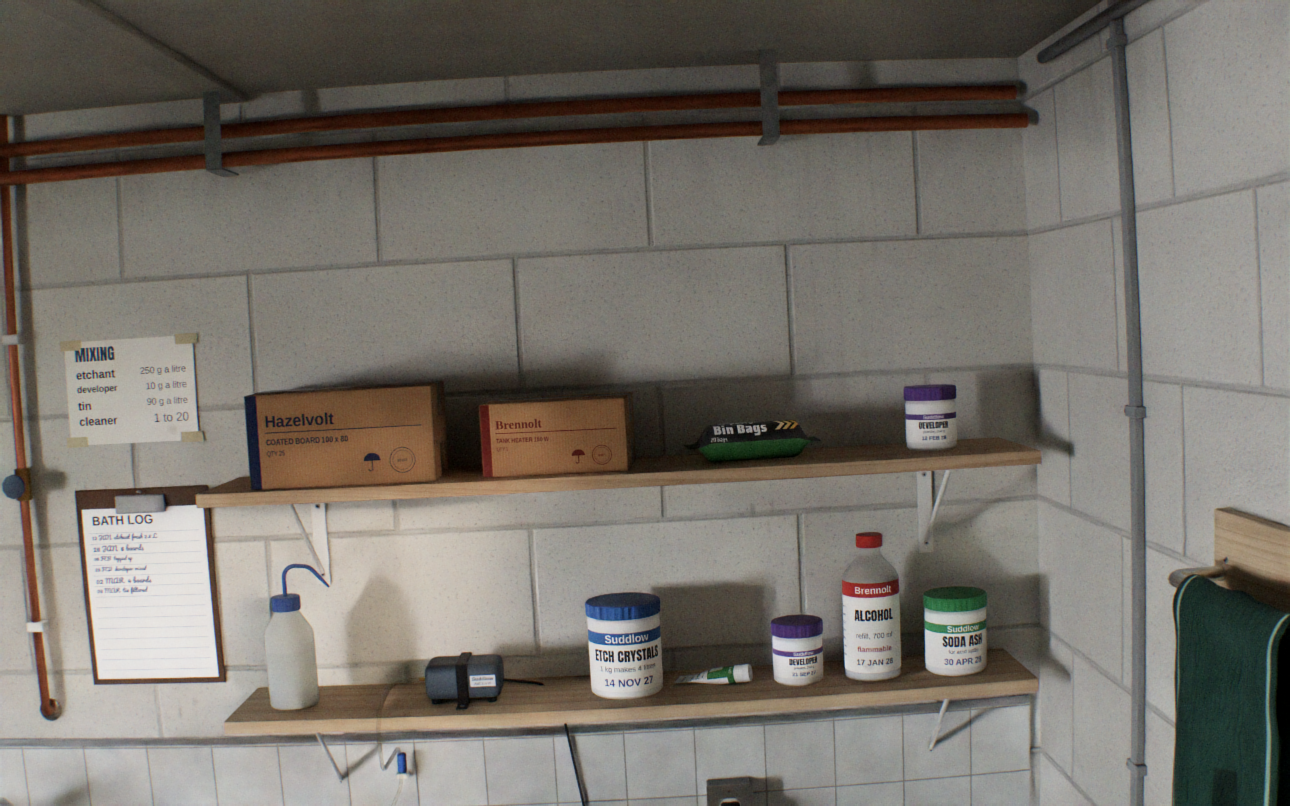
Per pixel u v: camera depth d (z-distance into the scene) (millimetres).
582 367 2018
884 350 2027
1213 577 1328
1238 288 1305
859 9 1652
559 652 2041
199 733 2035
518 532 2029
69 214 1985
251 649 2029
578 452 1836
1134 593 1606
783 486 2035
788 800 2055
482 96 1992
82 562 2010
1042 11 1683
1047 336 1957
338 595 2028
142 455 2009
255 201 1992
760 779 2052
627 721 2049
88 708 2029
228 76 1833
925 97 1959
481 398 2017
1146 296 1558
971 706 2051
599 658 1904
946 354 2030
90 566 2010
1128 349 1594
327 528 2022
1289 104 1165
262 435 1813
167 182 1987
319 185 1993
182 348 1998
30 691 2025
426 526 2025
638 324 2016
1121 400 1662
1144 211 1546
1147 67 1499
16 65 1626
